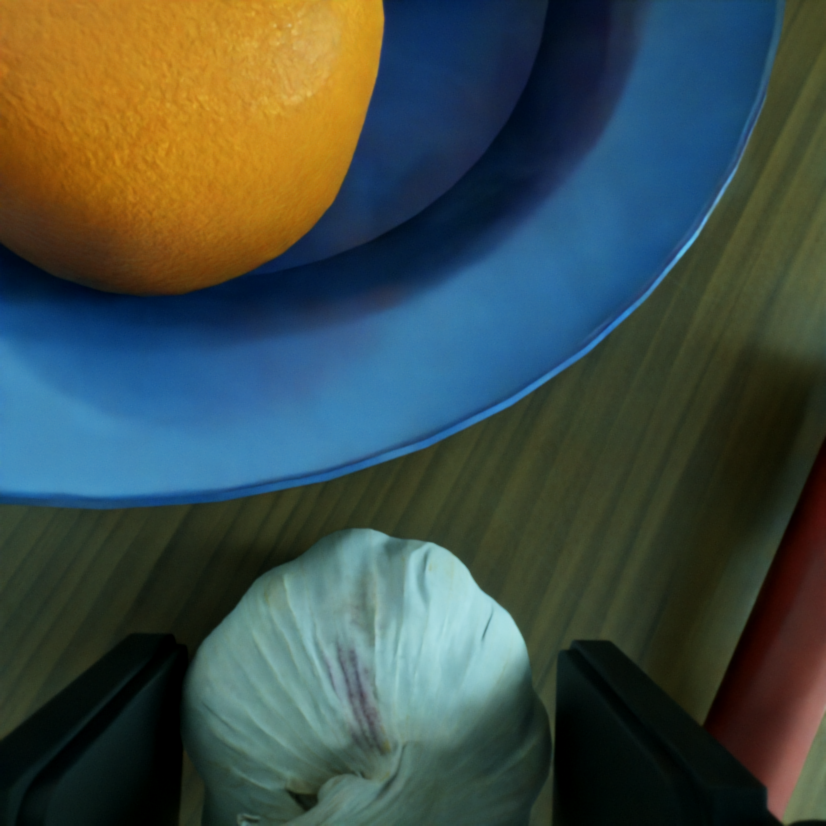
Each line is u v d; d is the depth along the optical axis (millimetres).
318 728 69
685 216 99
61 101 59
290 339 91
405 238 108
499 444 120
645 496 124
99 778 60
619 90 108
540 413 122
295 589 81
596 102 109
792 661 106
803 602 108
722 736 107
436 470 116
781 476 131
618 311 94
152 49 60
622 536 122
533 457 121
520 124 116
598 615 119
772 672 106
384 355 91
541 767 82
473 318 94
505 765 77
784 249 138
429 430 86
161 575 105
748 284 135
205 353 88
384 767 66
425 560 86
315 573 84
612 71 110
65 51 58
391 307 94
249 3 62
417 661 74
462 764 70
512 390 89
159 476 79
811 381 135
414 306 95
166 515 106
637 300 94
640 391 127
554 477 121
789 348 135
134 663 74
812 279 138
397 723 70
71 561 103
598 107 108
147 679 73
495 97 120
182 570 106
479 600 87
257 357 89
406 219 112
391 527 114
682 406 128
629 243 98
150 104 61
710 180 101
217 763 71
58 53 58
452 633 79
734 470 129
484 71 121
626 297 95
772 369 134
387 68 117
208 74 62
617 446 124
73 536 103
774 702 105
